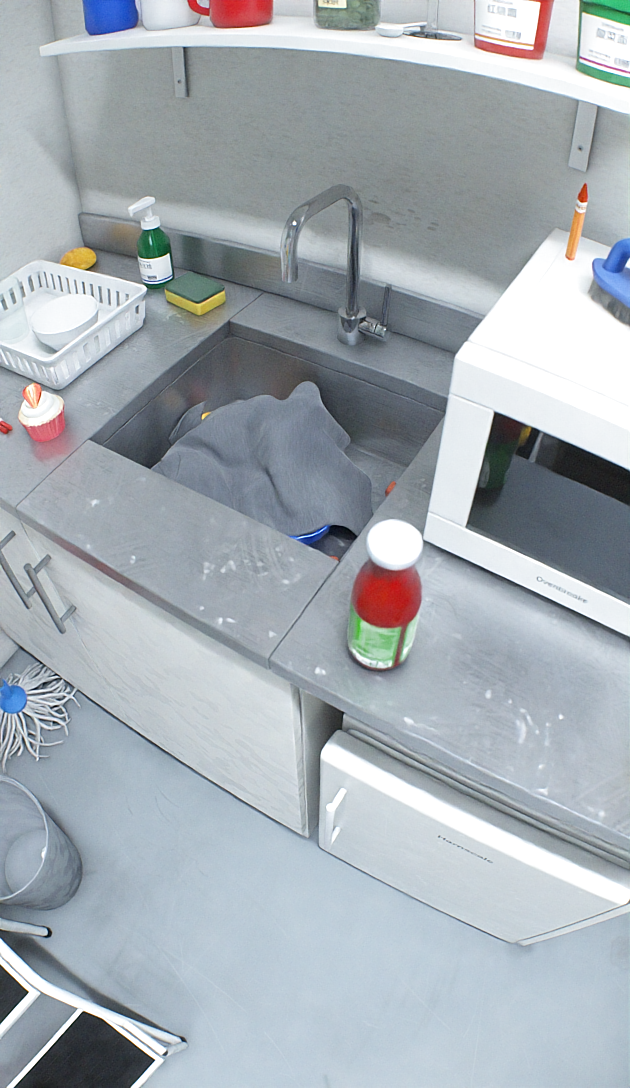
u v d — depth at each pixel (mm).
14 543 957
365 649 634
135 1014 1095
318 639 693
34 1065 841
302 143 879
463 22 622
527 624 701
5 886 1232
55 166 1096
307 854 1339
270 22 644
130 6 685
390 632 600
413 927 1229
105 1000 1109
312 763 1021
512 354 559
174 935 1216
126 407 933
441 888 1065
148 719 1258
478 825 794
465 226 850
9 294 1084
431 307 962
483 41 528
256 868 1318
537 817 801
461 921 1232
